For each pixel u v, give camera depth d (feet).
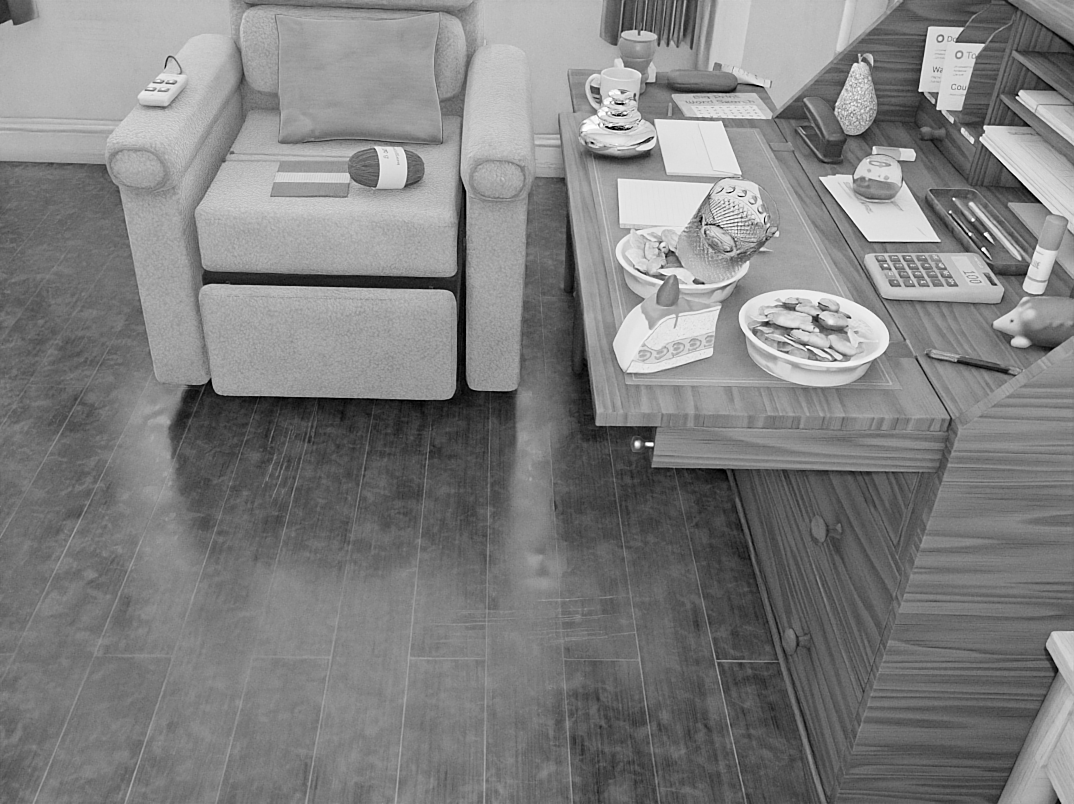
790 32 8.501
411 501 6.791
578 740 5.336
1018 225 4.823
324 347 6.958
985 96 5.236
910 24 5.584
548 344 8.428
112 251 9.402
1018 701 4.274
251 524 6.548
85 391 7.633
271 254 6.776
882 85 5.766
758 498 6.019
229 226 6.676
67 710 5.353
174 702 5.422
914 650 4.085
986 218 4.780
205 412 7.485
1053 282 4.374
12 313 8.469
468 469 7.084
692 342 3.701
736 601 6.182
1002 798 3.789
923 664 4.132
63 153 10.895
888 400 3.605
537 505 6.811
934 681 4.191
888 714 4.299
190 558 6.282
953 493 3.637
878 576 4.170
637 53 7.503
